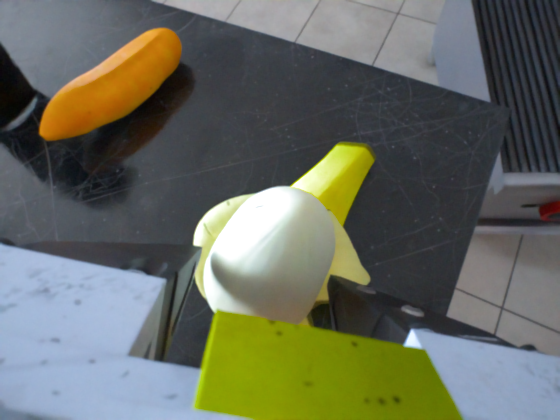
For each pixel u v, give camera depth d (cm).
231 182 25.8
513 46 93.6
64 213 26.1
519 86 89.1
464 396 5.7
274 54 29.7
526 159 83.0
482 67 91.2
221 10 160.2
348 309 10.9
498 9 97.5
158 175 26.5
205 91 29.0
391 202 24.2
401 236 23.3
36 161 28.0
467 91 100.4
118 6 33.6
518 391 6.2
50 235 25.5
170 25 32.1
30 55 32.4
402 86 27.5
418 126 26.1
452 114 26.2
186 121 28.1
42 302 5.4
